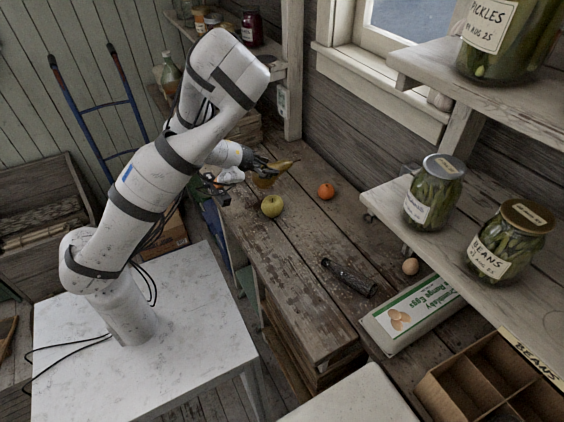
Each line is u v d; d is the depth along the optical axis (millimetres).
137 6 1638
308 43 1188
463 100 416
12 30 1483
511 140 685
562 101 378
